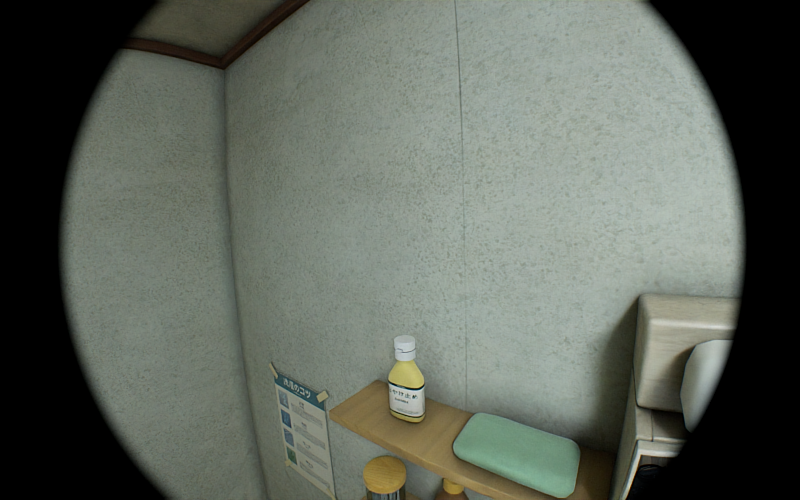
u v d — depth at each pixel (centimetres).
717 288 25.5
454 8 39.6
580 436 34.8
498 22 36.4
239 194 80.7
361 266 55.0
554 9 32.2
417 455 35.7
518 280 38.4
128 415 63.0
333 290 60.3
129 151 64.5
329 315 61.8
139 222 67.4
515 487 29.6
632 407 25.4
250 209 77.6
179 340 75.1
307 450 72.5
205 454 78.8
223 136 83.9
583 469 30.6
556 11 32.1
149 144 68.2
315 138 59.5
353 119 52.9
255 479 91.3
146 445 65.5
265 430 86.6
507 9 35.4
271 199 71.0
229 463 84.6
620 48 28.8
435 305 46.2
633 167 29.7
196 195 78.6
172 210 73.7
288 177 66.0
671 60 25.8
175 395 73.5
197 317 79.2
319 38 56.6
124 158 63.7
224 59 78.0
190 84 75.1
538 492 28.5
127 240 65.2
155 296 70.5
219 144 83.1
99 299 59.9
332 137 56.5
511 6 35.1
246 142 76.3
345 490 65.4
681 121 26.3
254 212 76.4
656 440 19.3
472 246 41.7
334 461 66.5
